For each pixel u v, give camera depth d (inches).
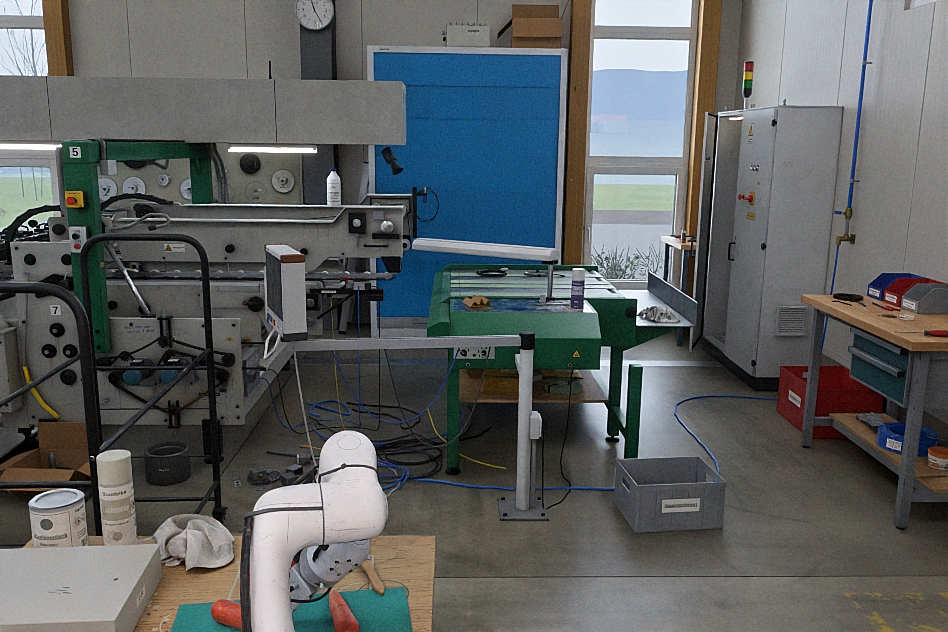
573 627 110.93
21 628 51.40
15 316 230.15
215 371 163.23
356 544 49.40
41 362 161.87
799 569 127.06
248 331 175.75
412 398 210.24
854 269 199.72
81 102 203.22
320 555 49.58
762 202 213.01
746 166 224.82
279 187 284.93
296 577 51.07
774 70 250.48
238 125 205.41
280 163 283.95
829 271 212.99
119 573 57.51
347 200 288.62
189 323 161.10
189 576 62.50
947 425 161.77
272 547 38.96
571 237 287.97
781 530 140.01
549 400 181.28
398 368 238.26
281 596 38.00
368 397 210.59
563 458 171.10
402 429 187.24
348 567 49.72
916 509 148.91
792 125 206.15
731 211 256.83
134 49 276.30
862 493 155.57
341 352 255.69
